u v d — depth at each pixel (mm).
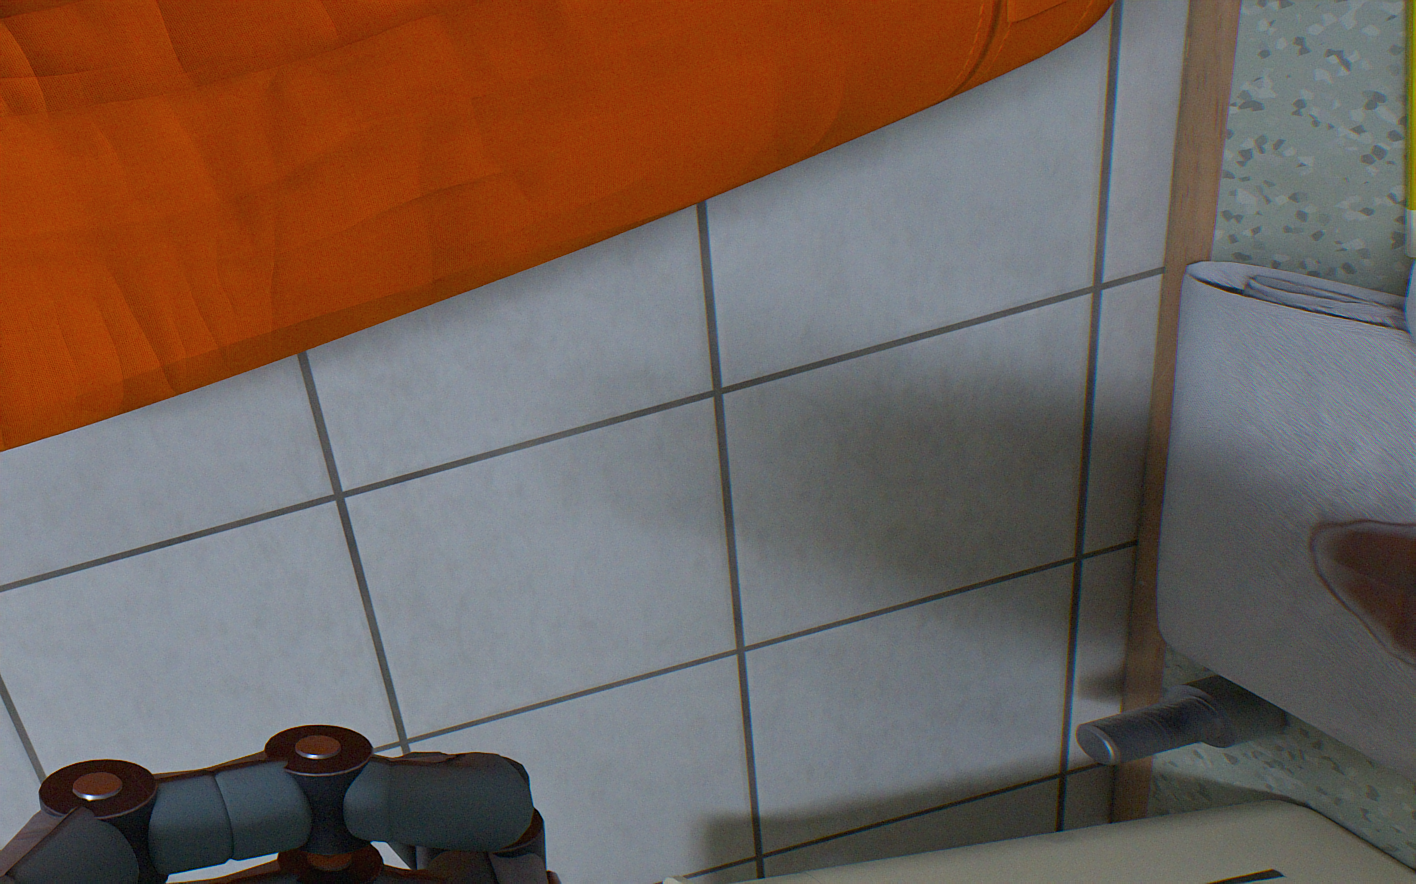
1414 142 394
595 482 526
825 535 553
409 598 541
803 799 626
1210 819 530
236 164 320
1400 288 421
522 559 539
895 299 504
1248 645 497
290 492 510
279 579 529
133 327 334
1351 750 502
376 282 342
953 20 336
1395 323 415
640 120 333
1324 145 427
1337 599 453
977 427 537
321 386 490
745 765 611
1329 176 430
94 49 312
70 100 312
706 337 501
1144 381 536
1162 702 542
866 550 560
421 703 569
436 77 321
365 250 335
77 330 334
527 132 329
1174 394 495
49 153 315
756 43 330
